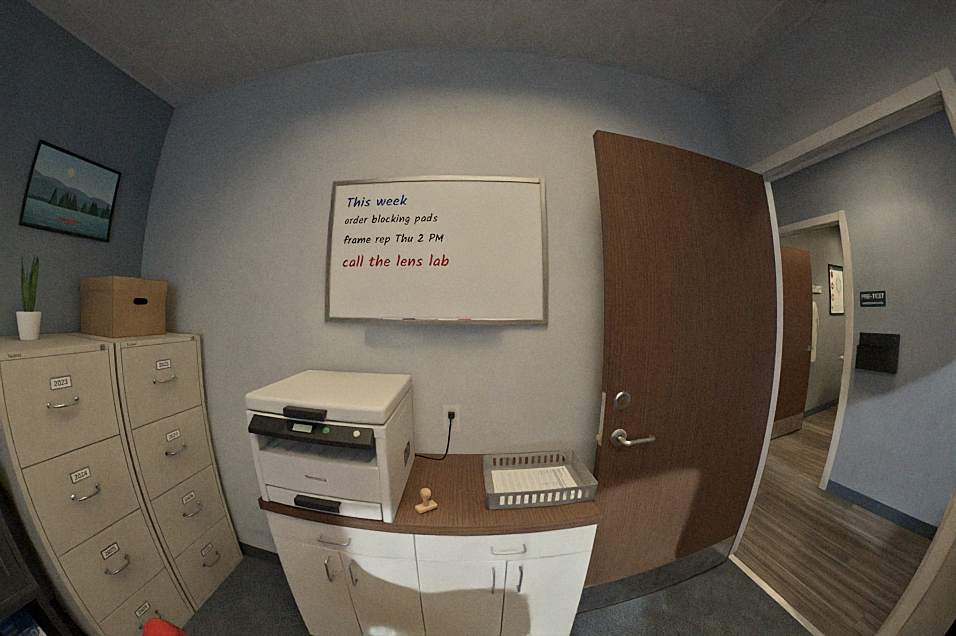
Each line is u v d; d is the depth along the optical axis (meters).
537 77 1.211
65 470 0.333
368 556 0.713
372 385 0.913
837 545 0.662
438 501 0.821
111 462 0.528
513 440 1.174
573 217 1.200
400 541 0.717
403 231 1.168
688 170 0.996
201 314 1.145
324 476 0.692
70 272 0.666
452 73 1.201
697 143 1.230
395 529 0.697
